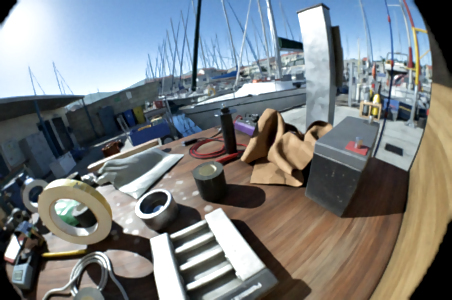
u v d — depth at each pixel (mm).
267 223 163
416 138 1098
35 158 2569
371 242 86
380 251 72
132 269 125
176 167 342
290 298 78
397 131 1484
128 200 253
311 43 350
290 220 157
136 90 6867
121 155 402
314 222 142
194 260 122
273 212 176
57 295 61
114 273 117
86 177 324
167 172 328
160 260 119
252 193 218
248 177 256
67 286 77
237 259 112
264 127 282
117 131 6728
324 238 119
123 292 94
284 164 206
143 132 2557
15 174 1090
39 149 2837
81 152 3838
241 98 4360
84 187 141
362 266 72
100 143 5218
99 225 156
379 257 67
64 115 5216
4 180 789
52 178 2773
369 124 147
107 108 6105
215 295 92
